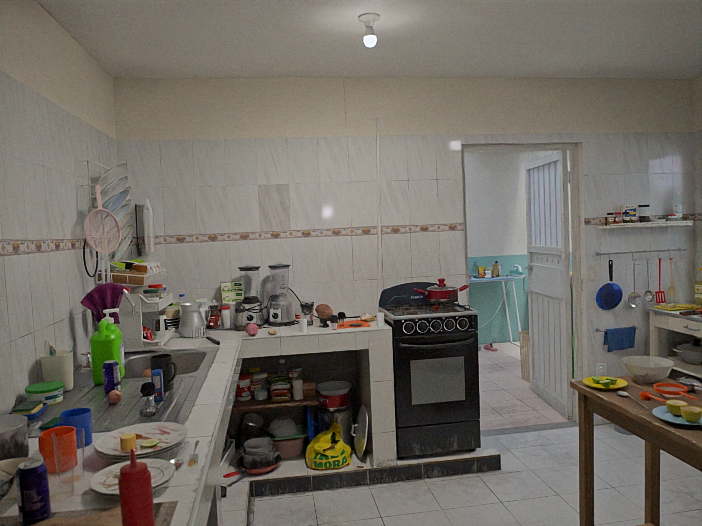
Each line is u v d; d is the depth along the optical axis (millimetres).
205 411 1821
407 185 3729
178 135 3498
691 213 4053
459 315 3310
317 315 3472
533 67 3578
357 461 3338
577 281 4006
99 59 3038
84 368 2400
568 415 4122
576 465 3356
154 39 2777
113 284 2516
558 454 3531
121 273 2876
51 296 2286
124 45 2840
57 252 2375
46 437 1355
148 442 1471
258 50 3027
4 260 1890
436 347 3245
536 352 4801
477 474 3304
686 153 4025
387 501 3024
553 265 4333
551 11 2627
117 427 1682
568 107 3873
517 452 3596
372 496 3090
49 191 2318
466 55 3274
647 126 3969
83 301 2478
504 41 3044
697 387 2053
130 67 3211
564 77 3854
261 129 3572
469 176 6818
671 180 4017
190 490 1251
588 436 2267
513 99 3811
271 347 3114
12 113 1999
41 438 1365
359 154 3672
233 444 3471
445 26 2781
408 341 3271
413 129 3718
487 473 3311
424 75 3675
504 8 2572
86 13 2409
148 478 959
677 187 4026
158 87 3467
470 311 3320
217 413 1796
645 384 2218
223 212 3560
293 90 3590
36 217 2174
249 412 3642
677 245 4047
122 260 3394
